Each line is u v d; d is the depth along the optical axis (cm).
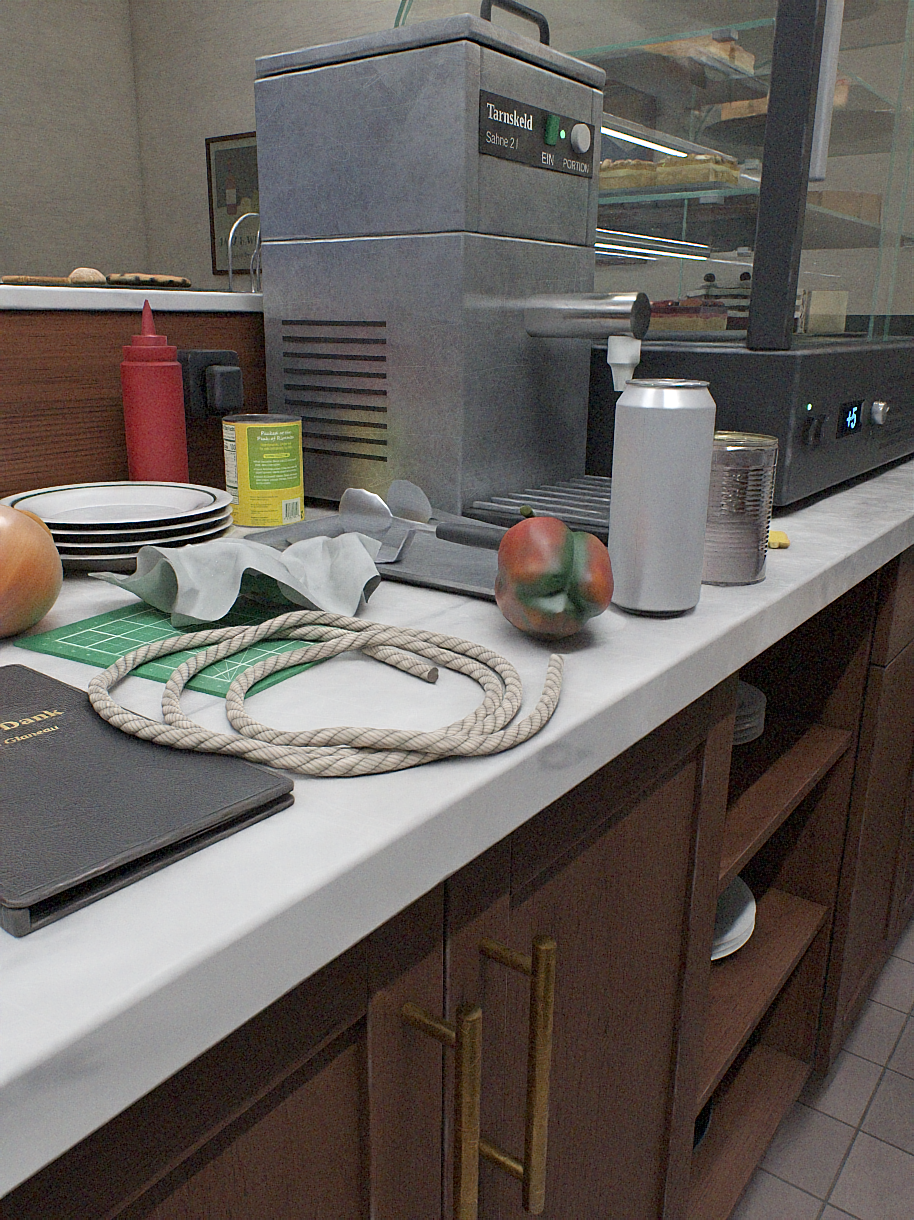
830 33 92.5
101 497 87.7
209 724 49.3
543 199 94.8
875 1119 141.0
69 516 82.5
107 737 45.1
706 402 64.1
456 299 87.9
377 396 95.9
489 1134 55.0
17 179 479.5
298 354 100.8
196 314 101.9
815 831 127.0
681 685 60.9
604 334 91.7
